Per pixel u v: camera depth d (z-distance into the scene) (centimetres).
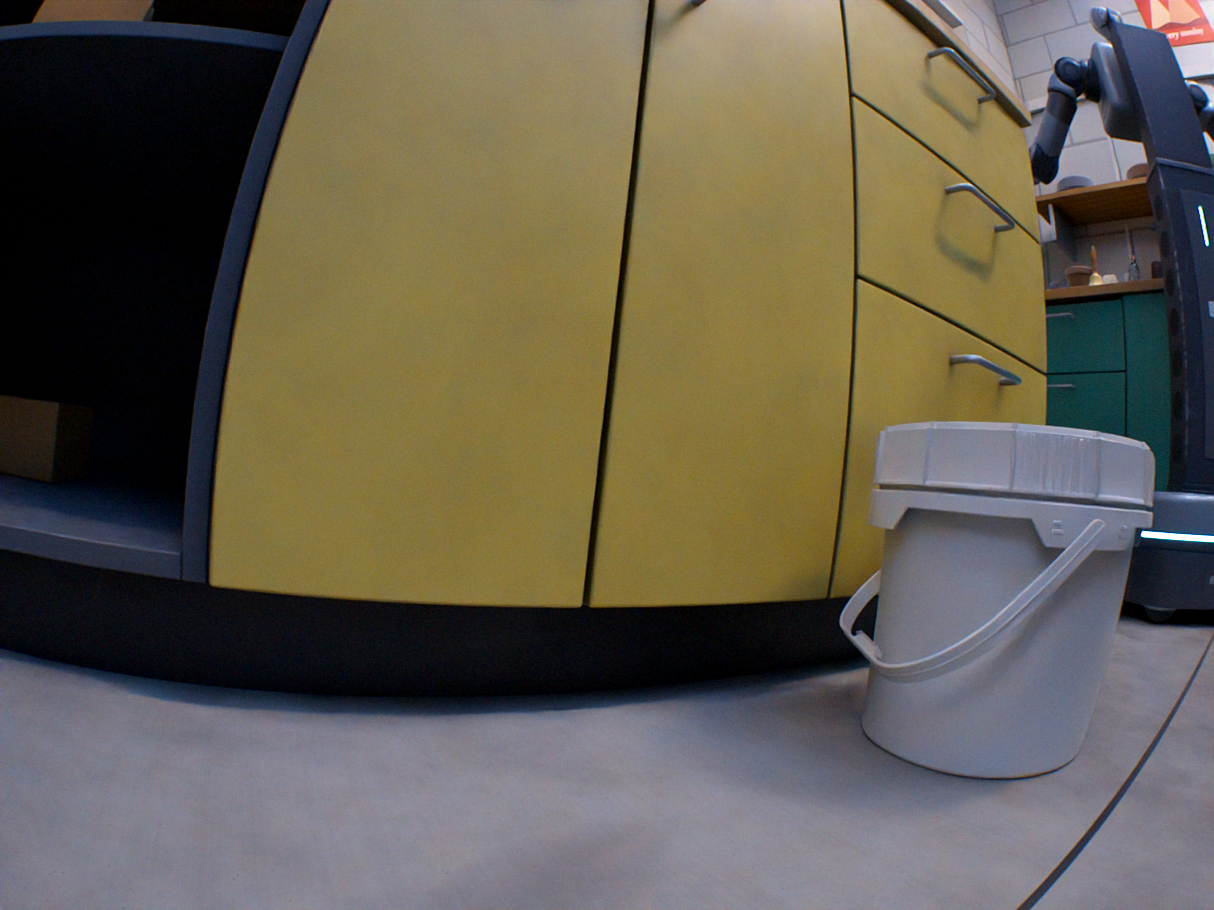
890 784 36.1
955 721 37.0
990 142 77.7
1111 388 146.9
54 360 74.1
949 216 69.3
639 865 27.0
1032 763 33.8
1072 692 33.7
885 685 43.7
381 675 45.4
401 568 39.5
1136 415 138.4
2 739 20.1
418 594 40.0
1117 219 187.7
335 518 37.5
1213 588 72.9
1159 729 36.5
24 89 34.0
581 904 23.2
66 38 29.2
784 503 54.7
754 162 53.2
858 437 59.5
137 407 81.9
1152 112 87.0
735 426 51.9
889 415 62.0
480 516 42.0
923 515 42.2
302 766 31.5
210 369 35.3
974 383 71.2
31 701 25.8
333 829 25.8
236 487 34.5
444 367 40.7
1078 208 192.7
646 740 43.9
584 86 45.1
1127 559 35.1
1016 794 31.7
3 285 67.9
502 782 34.8
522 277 43.1
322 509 37.1
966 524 38.6
